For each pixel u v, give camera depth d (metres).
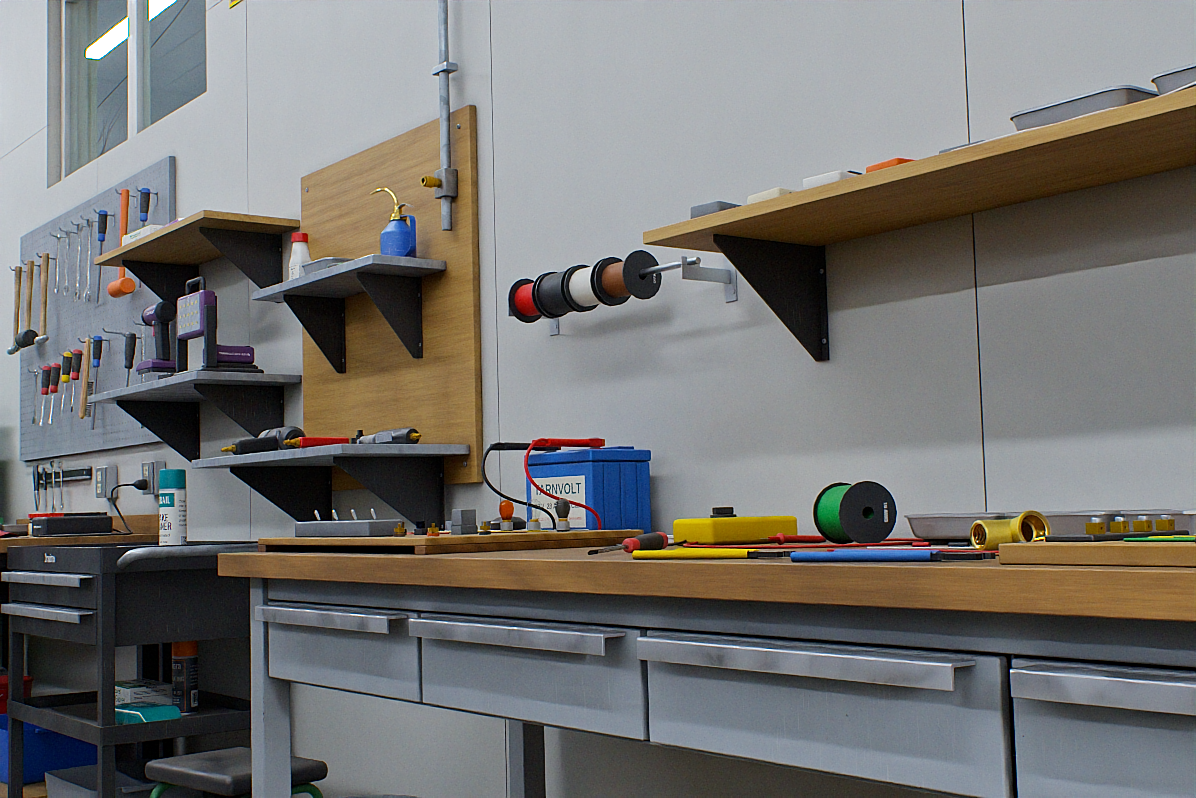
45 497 5.323
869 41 2.250
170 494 3.632
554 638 1.755
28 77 5.709
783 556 1.549
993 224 2.057
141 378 4.501
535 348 2.937
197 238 3.902
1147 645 1.179
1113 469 1.897
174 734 3.528
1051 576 1.193
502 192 3.046
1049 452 1.975
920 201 1.992
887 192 1.928
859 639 1.422
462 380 3.115
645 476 2.577
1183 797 1.147
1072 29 1.963
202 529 4.245
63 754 4.394
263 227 3.778
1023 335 2.013
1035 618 1.264
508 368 3.011
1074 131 1.653
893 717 1.381
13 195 5.829
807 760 1.468
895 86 2.206
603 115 2.778
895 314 2.195
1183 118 1.589
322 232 3.648
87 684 4.992
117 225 4.812
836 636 1.446
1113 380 1.900
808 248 2.306
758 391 2.424
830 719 1.444
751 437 2.435
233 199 4.130
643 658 1.622
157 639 3.554
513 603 1.893
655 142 2.653
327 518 3.572
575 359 2.829
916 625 1.367
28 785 4.305
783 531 2.223
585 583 1.690
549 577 1.746
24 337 5.356
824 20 2.327
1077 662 1.235
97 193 5.039
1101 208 1.921
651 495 2.637
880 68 2.231
